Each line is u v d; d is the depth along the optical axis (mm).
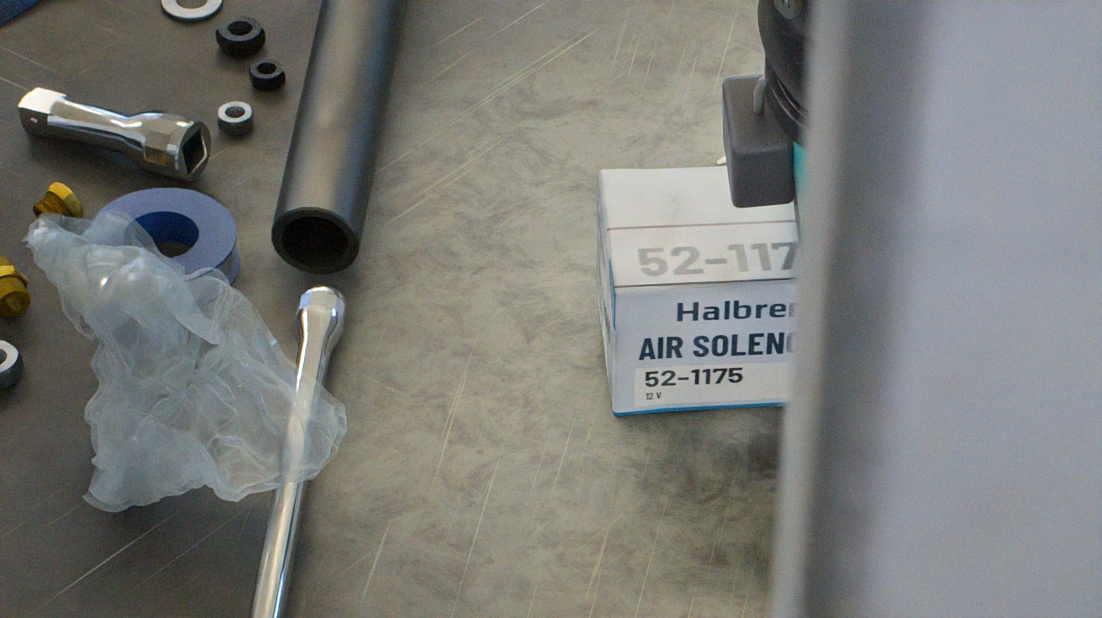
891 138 109
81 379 1046
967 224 112
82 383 1045
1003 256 113
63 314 1069
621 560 1004
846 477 123
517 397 1057
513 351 1074
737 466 1040
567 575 997
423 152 1150
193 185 1125
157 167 1115
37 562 983
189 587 980
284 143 1147
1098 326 115
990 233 112
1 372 1035
